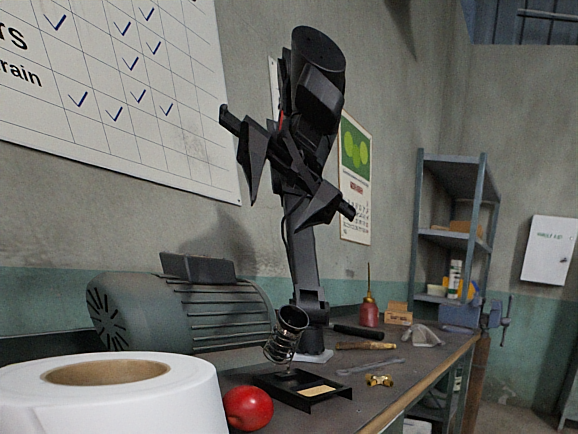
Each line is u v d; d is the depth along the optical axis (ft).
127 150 1.971
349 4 3.499
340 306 4.489
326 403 1.798
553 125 7.597
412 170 5.874
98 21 1.739
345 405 1.805
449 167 6.146
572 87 7.254
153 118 2.059
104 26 1.764
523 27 7.365
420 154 5.879
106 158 1.888
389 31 4.294
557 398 10.243
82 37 1.697
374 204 4.880
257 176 1.251
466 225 7.037
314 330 2.394
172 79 2.110
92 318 1.682
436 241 7.588
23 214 1.654
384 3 4.067
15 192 1.614
